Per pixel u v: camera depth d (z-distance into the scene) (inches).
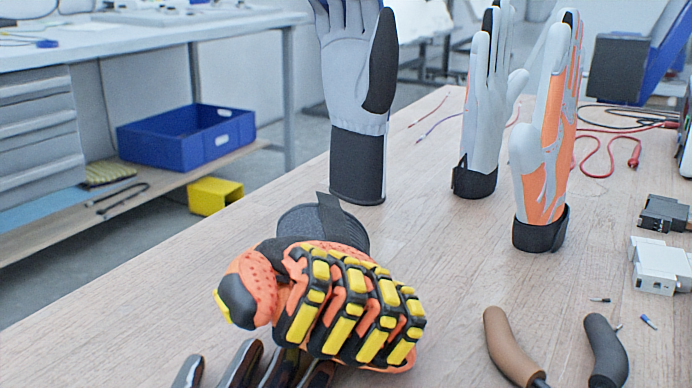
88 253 94.18
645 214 26.06
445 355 17.50
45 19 95.49
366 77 25.05
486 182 28.60
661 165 34.32
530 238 23.32
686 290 21.09
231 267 15.81
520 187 21.25
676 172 33.24
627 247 24.39
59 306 19.41
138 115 123.00
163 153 106.87
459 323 19.05
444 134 39.23
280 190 29.32
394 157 34.52
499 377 16.64
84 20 95.48
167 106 130.08
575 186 30.81
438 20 198.40
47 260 91.77
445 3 285.59
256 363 16.13
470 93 26.54
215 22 97.25
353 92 26.21
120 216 107.45
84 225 86.19
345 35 25.81
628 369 16.26
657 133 40.70
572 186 30.80
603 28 62.07
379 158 26.99
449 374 16.71
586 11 62.27
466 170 28.21
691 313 19.91
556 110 21.16
